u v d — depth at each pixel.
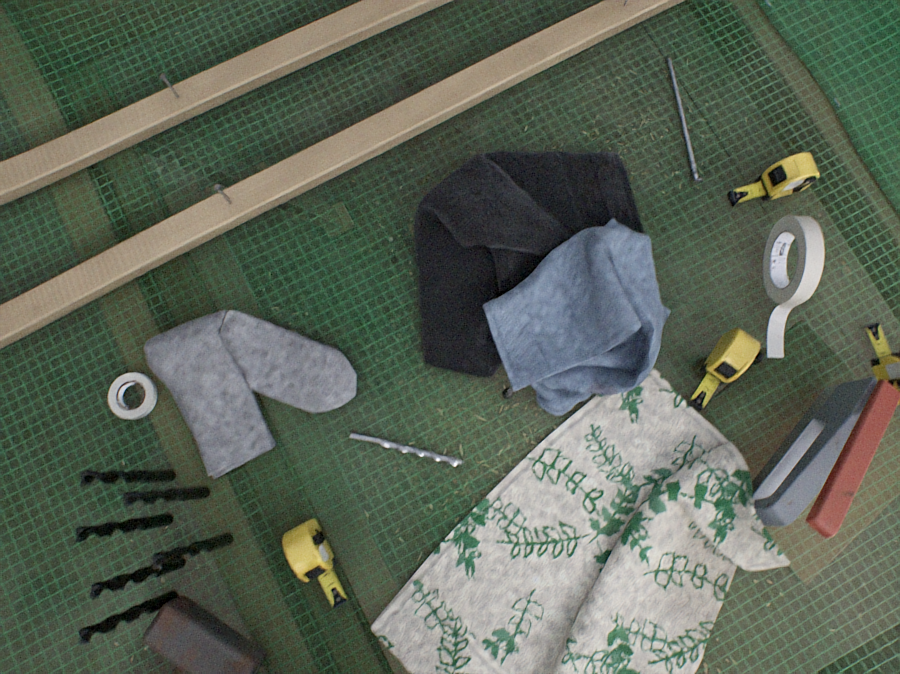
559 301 0.630
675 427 0.638
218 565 0.615
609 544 0.619
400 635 0.597
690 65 1.590
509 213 0.625
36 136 0.693
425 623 0.602
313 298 1.477
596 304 0.607
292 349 0.638
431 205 0.632
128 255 0.648
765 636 1.354
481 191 0.633
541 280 0.620
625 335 0.587
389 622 0.598
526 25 1.605
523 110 1.564
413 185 1.528
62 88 0.753
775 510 0.552
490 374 0.641
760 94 0.762
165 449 0.634
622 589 0.603
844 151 0.696
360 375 1.446
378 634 0.594
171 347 0.604
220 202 0.659
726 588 0.612
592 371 0.623
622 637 0.600
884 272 0.717
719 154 1.548
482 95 0.688
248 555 0.617
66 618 1.349
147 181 0.825
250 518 0.635
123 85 1.569
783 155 1.549
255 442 0.621
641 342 0.622
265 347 0.638
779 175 0.649
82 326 1.461
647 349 0.600
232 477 0.629
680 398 0.641
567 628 0.605
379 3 0.701
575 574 0.614
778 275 0.653
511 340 0.629
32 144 0.691
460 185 0.638
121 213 0.677
